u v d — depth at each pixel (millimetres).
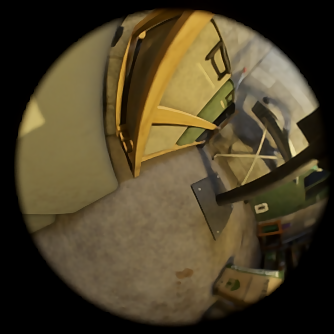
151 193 361
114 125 359
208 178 627
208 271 197
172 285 112
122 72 127
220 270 206
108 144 361
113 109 272
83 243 88
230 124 880
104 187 183
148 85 77
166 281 124
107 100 209
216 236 363
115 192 277
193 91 148
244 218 666
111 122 327
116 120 313
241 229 532
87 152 67
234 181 978
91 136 60
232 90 184
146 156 339
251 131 690
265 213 727
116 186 261
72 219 108
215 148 1203
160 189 395
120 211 249
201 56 53
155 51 54
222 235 398
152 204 335
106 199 241
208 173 689
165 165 493
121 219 234
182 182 489
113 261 112
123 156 380
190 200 446
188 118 213
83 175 86
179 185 466
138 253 182
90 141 62
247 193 329
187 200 436
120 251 155
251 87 383
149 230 263
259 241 627
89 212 172
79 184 88
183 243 283
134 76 140
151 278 119
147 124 142
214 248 315
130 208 278
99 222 178
